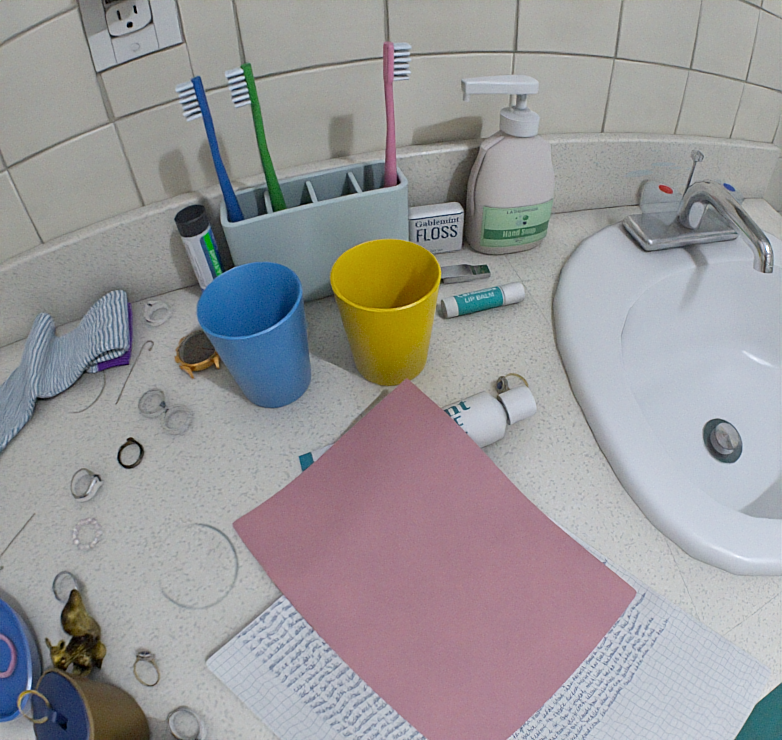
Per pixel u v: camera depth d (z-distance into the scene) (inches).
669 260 16.46
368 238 14.66
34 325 13.88
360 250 12.64
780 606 8.84
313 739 8.12
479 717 8.39
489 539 11.03
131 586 10.28
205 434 13.09
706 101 16.24
